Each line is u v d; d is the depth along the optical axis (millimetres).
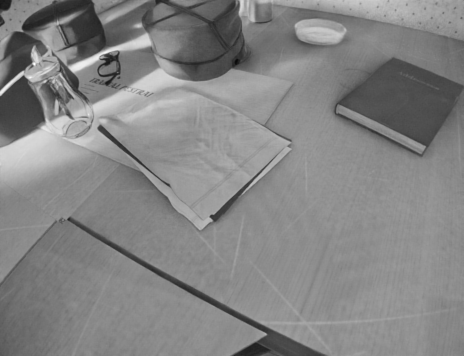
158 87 507
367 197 334
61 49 557
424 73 474
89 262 294
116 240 310
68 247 306
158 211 334
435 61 547
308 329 244
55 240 312
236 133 394
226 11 460
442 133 402
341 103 421
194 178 341
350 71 522
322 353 231
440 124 383
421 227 304
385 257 284
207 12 462
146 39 666
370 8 692
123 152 398
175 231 315
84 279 281
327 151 386
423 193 333
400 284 265
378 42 604
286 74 522
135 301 266
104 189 360
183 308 261
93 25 592
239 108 453
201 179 341
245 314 255
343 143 395
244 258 291
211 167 354
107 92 508
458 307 245
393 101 420
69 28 538
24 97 415
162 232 315
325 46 593
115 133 391
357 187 344
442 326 236
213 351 236
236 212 328
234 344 239
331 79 505
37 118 447
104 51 632
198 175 345
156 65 563
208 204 321
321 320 249
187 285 276
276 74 523
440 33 651
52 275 284
